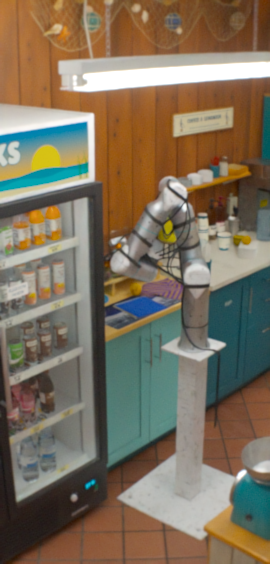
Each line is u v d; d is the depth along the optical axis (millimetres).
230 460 3949
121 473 3841
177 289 3970
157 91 4105
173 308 3760
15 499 3007
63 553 3226
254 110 4897
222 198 4728
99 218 2954
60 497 3252
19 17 3243
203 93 4427
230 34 4430
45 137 2648
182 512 3503
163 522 3445
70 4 3448
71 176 2802
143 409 3840
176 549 3259
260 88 4885
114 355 3548
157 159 4265
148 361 3724
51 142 2677
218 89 4531
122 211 4155
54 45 3449
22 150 2583
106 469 3461
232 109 4669
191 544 3292
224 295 4161
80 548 3263
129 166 4098
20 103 3403
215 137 4639
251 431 4229
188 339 3211
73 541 3308
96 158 3884
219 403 4546
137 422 3844
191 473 3529
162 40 3984
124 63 2225
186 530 3372
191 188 4323
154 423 3954
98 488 3454
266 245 4677
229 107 4640
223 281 4055
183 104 4311
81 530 3388
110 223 4105
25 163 2611
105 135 3888
